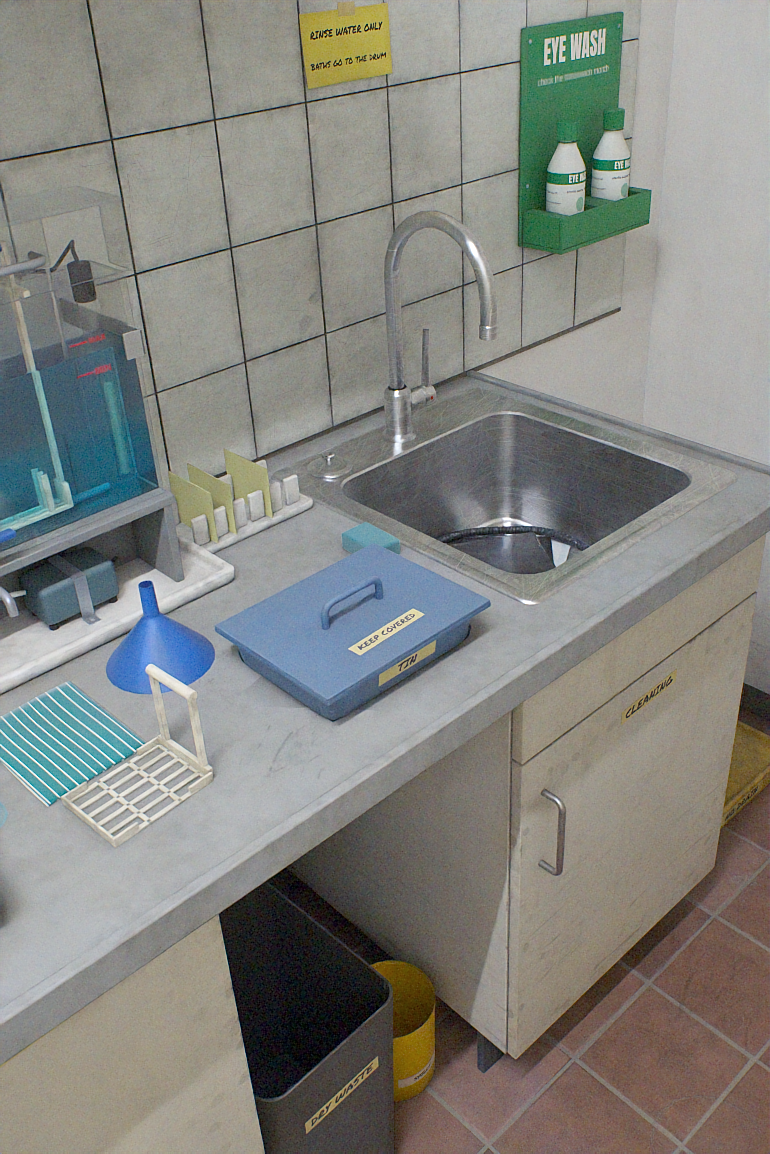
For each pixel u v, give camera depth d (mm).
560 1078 1739
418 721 1116
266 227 1503
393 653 1129
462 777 1446
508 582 1327
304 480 1592
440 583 1239
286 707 1146
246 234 1484
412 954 1770
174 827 1004
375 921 1824
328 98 1501
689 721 1643
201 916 943
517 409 1771
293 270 1561
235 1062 1146
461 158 1710
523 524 1835
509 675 1160
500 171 1778
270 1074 1765
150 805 1026
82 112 1267
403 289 1724
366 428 1744
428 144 1650
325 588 1243
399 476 1665
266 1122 1332
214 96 1376
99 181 1311
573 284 2020
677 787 1705
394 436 1686
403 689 1162
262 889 1604
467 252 1429
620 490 1660
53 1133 988
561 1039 1798
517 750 1333
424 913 1682
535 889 1489
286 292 1567
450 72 1629
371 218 1626
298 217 1534
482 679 1170
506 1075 1748
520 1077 1744
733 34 1894
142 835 998
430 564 1377
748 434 2193
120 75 1282
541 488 1782
